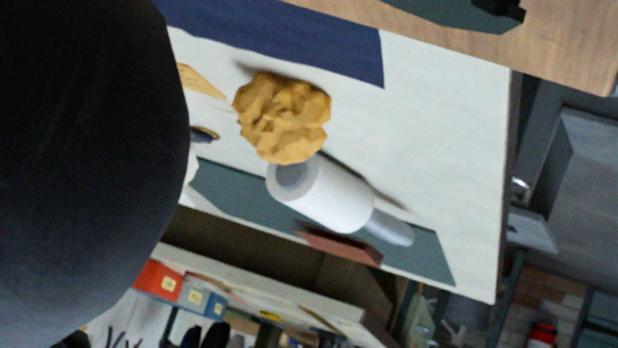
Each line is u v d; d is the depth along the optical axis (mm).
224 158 1417
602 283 7420
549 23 348
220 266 2169
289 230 1865
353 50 779
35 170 59
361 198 1210
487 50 393
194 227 2230
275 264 2202
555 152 3432
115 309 2856
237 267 2209
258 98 912
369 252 1711
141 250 67
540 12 342
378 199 1335
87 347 99
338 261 2178
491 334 7045
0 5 59
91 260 63
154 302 3139
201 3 794
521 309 7704
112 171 62
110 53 62
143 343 3152
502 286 7094
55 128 60
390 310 3115
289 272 2196
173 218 2237
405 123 943
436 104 855
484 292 1851
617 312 7644
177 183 69
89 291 65
